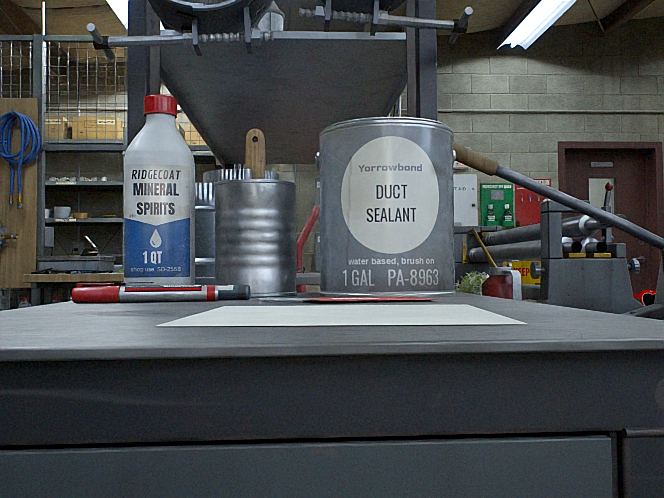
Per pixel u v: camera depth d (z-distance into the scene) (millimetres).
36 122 3396
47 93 5641
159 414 287
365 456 294
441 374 295
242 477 290
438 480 296
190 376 289
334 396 292
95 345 270
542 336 289
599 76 5939
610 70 5947
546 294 1443
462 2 5086
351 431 292
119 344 272
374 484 294
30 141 3391
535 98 5896
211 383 289
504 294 1315
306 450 293
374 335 300
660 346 281
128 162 743
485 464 297
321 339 285
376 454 294
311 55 1072
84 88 5660
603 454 301
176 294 634
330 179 714
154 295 631
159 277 738
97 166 5643
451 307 496
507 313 436
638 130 5941
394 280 675
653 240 1249
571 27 5940
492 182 5844
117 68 5684
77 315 455
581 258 1539
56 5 4441
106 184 5179
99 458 287
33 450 288
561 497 299
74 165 5632
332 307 510
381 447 295
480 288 1517
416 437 460
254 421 290
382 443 295
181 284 744
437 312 441
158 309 518
